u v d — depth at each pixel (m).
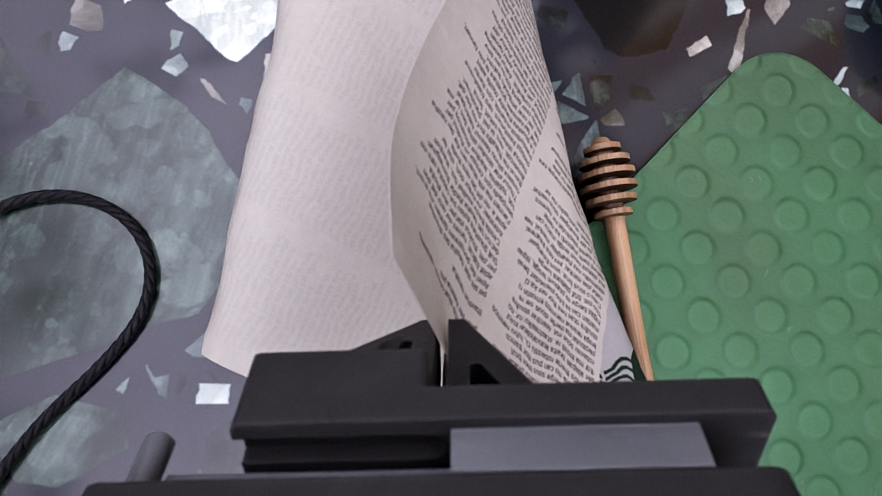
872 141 0.311
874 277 0.299
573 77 0.309
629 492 0.091
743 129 0.307
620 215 0.277
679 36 0.317
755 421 0.103
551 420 0.103
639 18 0.317
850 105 0.313
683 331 0.288
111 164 0.285
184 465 0.267
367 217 0.271
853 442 0.286
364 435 0.105
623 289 0.275
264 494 0.093
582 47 0.312
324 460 0.109
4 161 0.282
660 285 0.291
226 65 0.297
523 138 0.228
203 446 0.268
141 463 0.103
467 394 0.106
